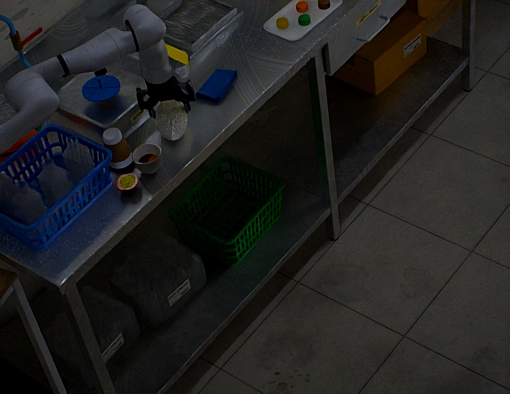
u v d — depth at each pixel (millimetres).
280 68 3032
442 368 3332
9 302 3443
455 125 4046
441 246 3659
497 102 4104
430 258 3630
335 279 3615
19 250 2676
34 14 3067
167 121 2832
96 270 3533
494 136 3984
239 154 3824
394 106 3901
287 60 3052
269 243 3527
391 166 3940
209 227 3605
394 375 3334
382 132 3817
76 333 2785
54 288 2605
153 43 2592
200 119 2926
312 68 3203
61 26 3137
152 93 2791
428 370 3332
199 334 3310
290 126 3892
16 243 2693
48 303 3461
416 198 3820
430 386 3293
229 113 2929
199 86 3019
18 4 3006
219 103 2961
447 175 3878
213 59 3092
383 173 3921
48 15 3111
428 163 3929
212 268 3483
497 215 3724
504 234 3664
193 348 3277
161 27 2578
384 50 3867
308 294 3585
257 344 3472
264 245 3524
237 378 3392
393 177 3901
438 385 3292
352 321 3491
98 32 3240
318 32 3121
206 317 3351
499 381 3277
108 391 2962
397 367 3353
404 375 3330
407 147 3996
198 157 2839
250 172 3599
